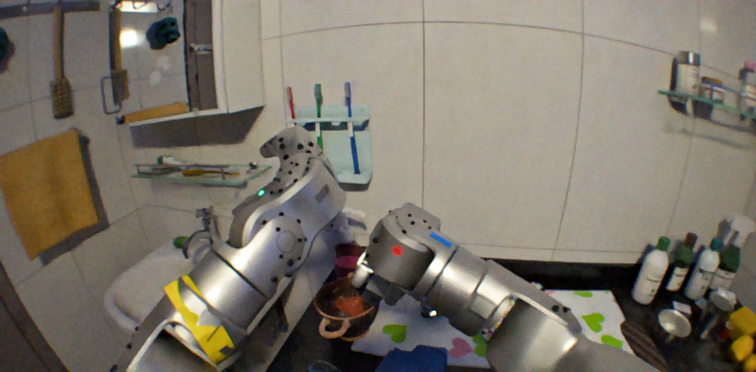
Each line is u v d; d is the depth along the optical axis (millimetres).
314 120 562
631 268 550
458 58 503
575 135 501
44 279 446
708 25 322
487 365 424
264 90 606
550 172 540
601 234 557
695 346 341
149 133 740
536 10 434
